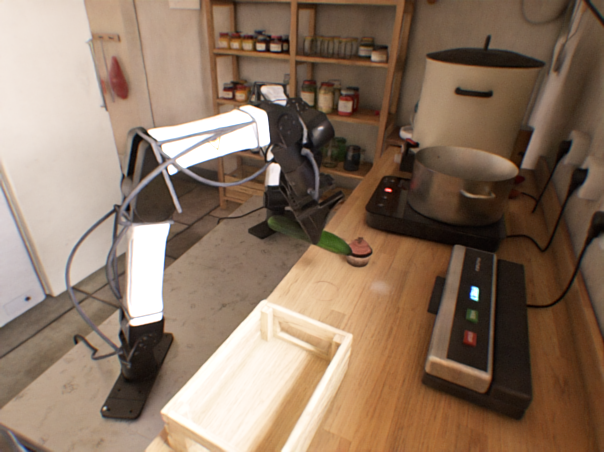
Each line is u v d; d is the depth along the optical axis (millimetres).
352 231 1057
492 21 1987
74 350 794
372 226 1055
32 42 1616
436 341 620
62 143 1848
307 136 703
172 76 3002
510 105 1144
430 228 989
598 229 681
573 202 1000
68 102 1825
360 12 2229
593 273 764
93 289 2153
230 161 3149
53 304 2039
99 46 3173
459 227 968
